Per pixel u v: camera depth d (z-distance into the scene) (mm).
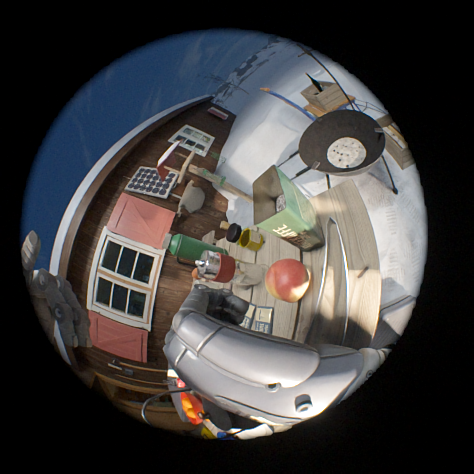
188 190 1859
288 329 170
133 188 1430
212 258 235
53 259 399
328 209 183
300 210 133
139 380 590
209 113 3368
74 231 708
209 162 2511
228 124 3714
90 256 976
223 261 243
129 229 1297
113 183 1346
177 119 2416
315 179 889
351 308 90
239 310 77
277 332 186
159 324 1253
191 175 2168
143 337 977
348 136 306
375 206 351
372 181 357
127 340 822
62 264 503
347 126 270
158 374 854
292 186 154
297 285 150
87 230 1009
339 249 146
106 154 1066
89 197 887
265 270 290
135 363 771
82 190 822
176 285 1560
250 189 1977
